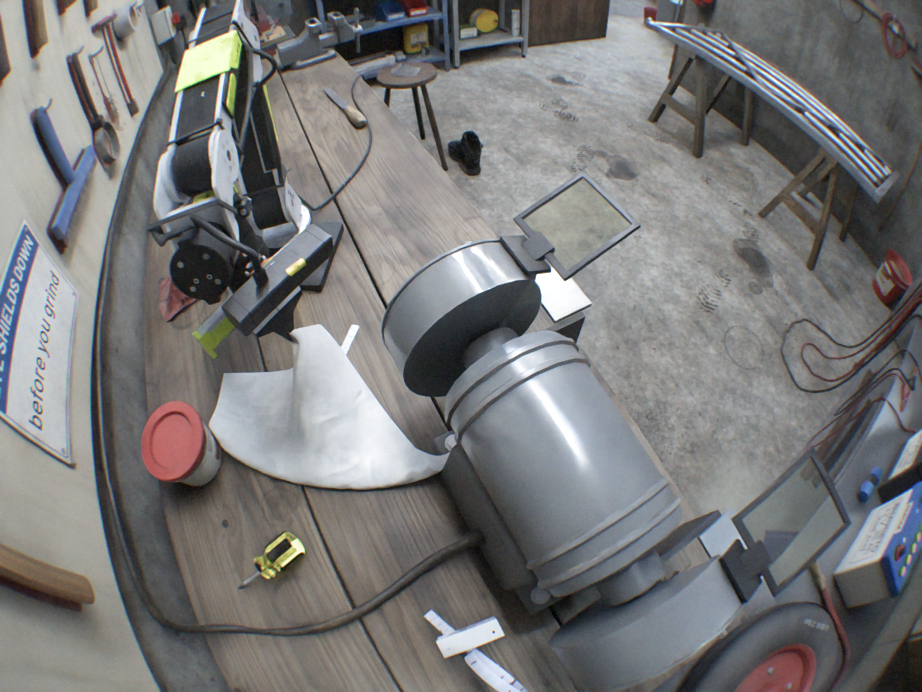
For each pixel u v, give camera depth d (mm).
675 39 1893
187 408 485
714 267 1853
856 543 473
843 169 1875
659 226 1996
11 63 153
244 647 381
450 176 2209
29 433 230
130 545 353
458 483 465
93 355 447
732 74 1683
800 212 1752
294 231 628
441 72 2974
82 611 182
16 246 261
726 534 321
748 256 1894
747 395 1492
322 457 503
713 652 422
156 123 992
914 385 639
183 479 451
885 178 1270
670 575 428
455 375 456
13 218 255
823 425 1206
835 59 1429
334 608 423
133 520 389
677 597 223
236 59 360
